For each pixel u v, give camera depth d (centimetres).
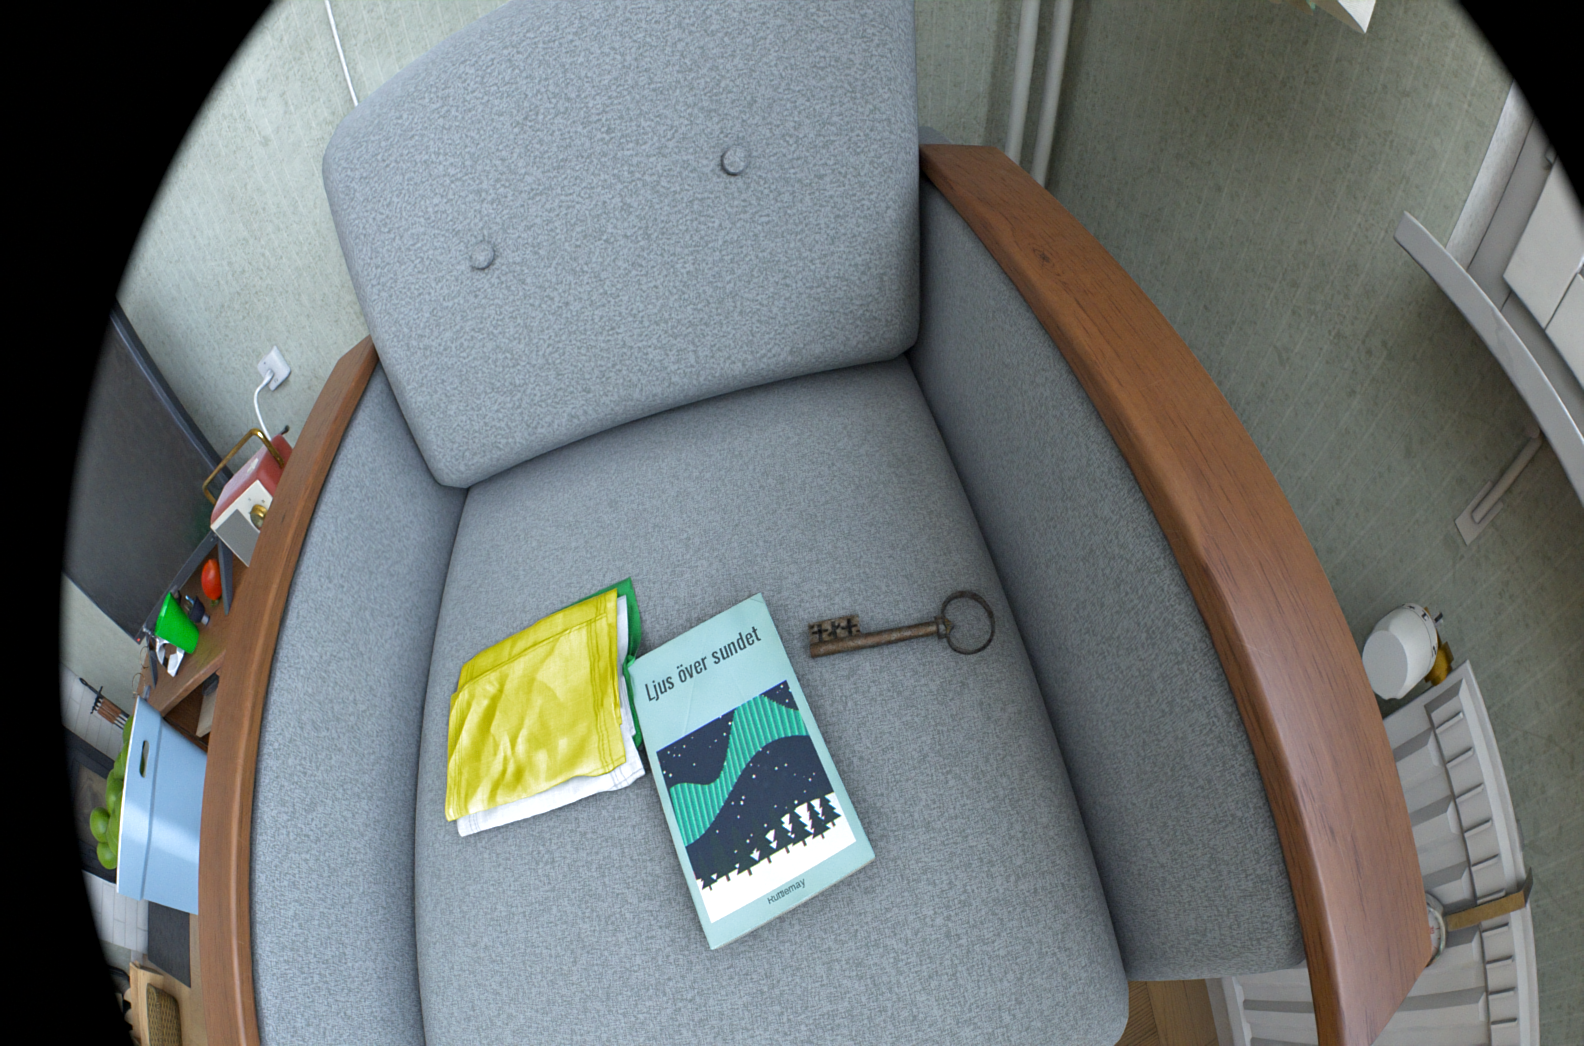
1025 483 33.7
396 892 25.9
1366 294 22.1
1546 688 11.0
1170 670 21.8
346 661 25.3
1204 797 20.1
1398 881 12.1
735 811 28.4
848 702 33.2
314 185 21.9
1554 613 10.0
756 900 26.3
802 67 25.1
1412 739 21.8
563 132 23.0
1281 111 21.3
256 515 28.1
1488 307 8.0
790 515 39.8
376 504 30.0
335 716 23.2
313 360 40.0
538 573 37.8
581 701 31.6
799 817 28.3
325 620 23.1
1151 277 48.9
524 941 25.7
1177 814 22.4
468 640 35.1
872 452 42.7
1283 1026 34.4
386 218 19.9
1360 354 25.0
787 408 45.4
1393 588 27.1
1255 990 40.1
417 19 16.0
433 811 28.8
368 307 23.8
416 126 16.4
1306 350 31.0
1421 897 11.6
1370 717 15.0
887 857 29.0
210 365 23.3
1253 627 16.6
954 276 36.5
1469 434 16.0
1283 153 23.7
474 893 26.6
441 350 29.8
